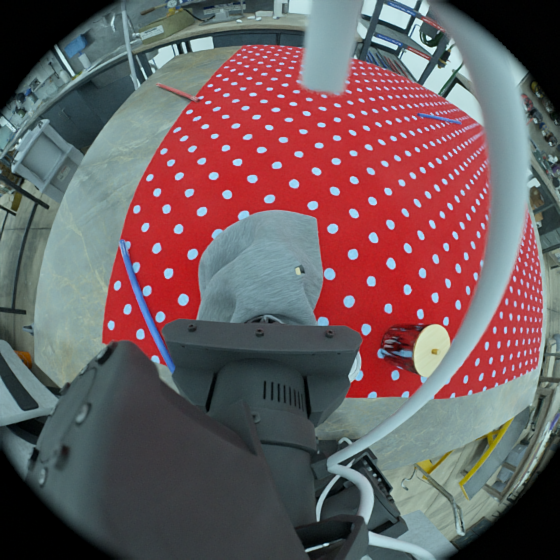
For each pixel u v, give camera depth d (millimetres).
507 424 416
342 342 104
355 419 274
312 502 50
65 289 288
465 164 376
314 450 75
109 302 287
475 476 351
